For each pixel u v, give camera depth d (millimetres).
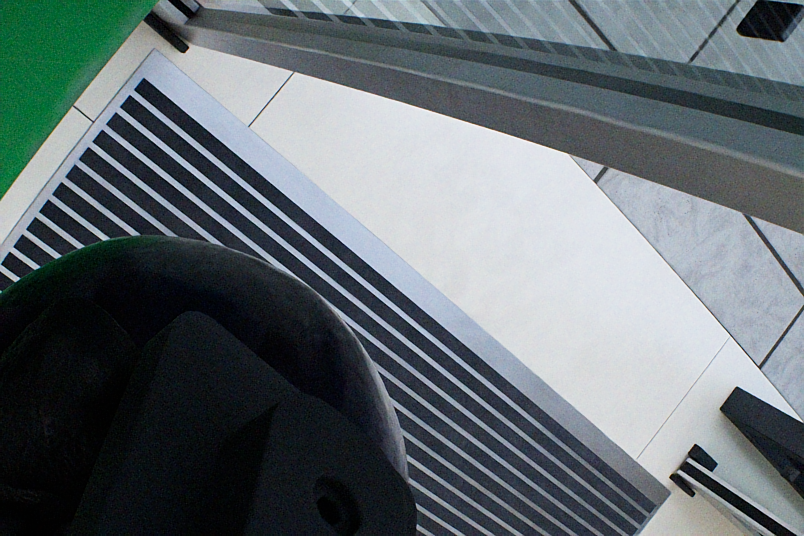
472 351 1696
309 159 1466
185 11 1188
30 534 95
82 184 1325
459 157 1572
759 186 385
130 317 102
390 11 1443
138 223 1379
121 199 1358
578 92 477
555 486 1876
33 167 1290
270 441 79
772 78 1802
